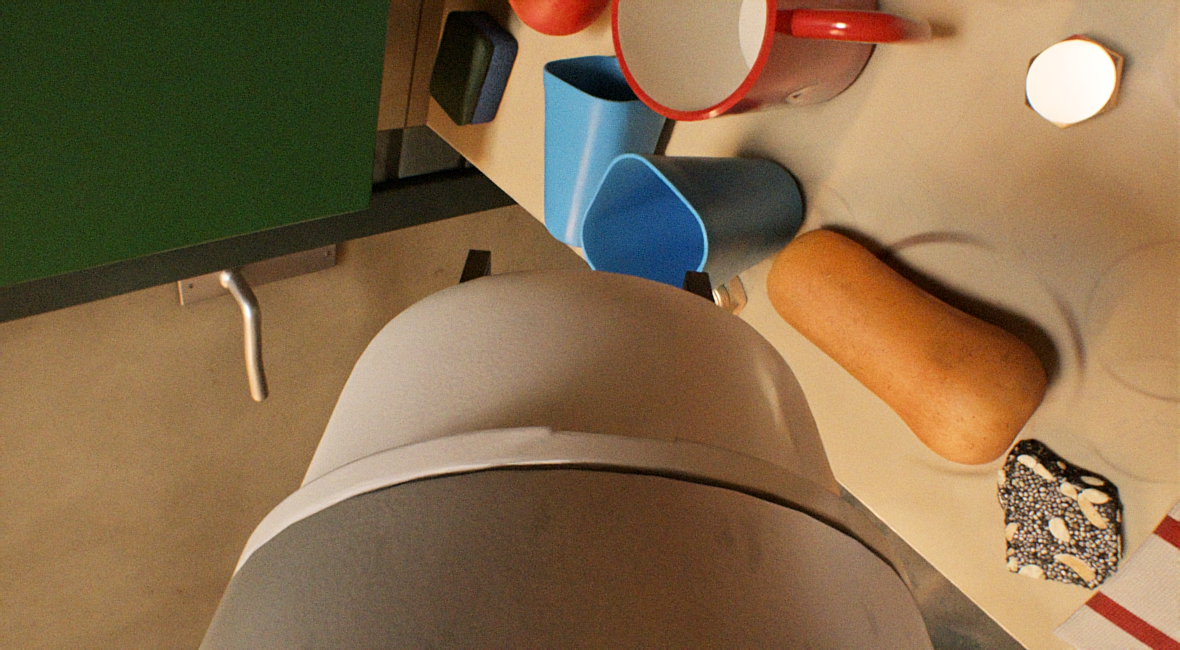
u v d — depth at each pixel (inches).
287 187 15.75
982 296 11.46
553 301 3.65
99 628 31.76
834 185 12.94
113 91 11.82
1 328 20.20
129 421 25.83
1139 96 9.01
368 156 16.80
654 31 11.63
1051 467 10.88
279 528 2.28
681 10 11.92
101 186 12.71
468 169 25.50
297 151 15.34
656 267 13.23
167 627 35.47
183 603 35.17
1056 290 10.54
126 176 12.94
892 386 11.03
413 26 19.84
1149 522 10.35
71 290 17.33
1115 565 10.44
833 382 14.17
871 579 2.10
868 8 10.98
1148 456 10.13
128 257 14.00
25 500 24.55
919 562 52.18
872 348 11.18
